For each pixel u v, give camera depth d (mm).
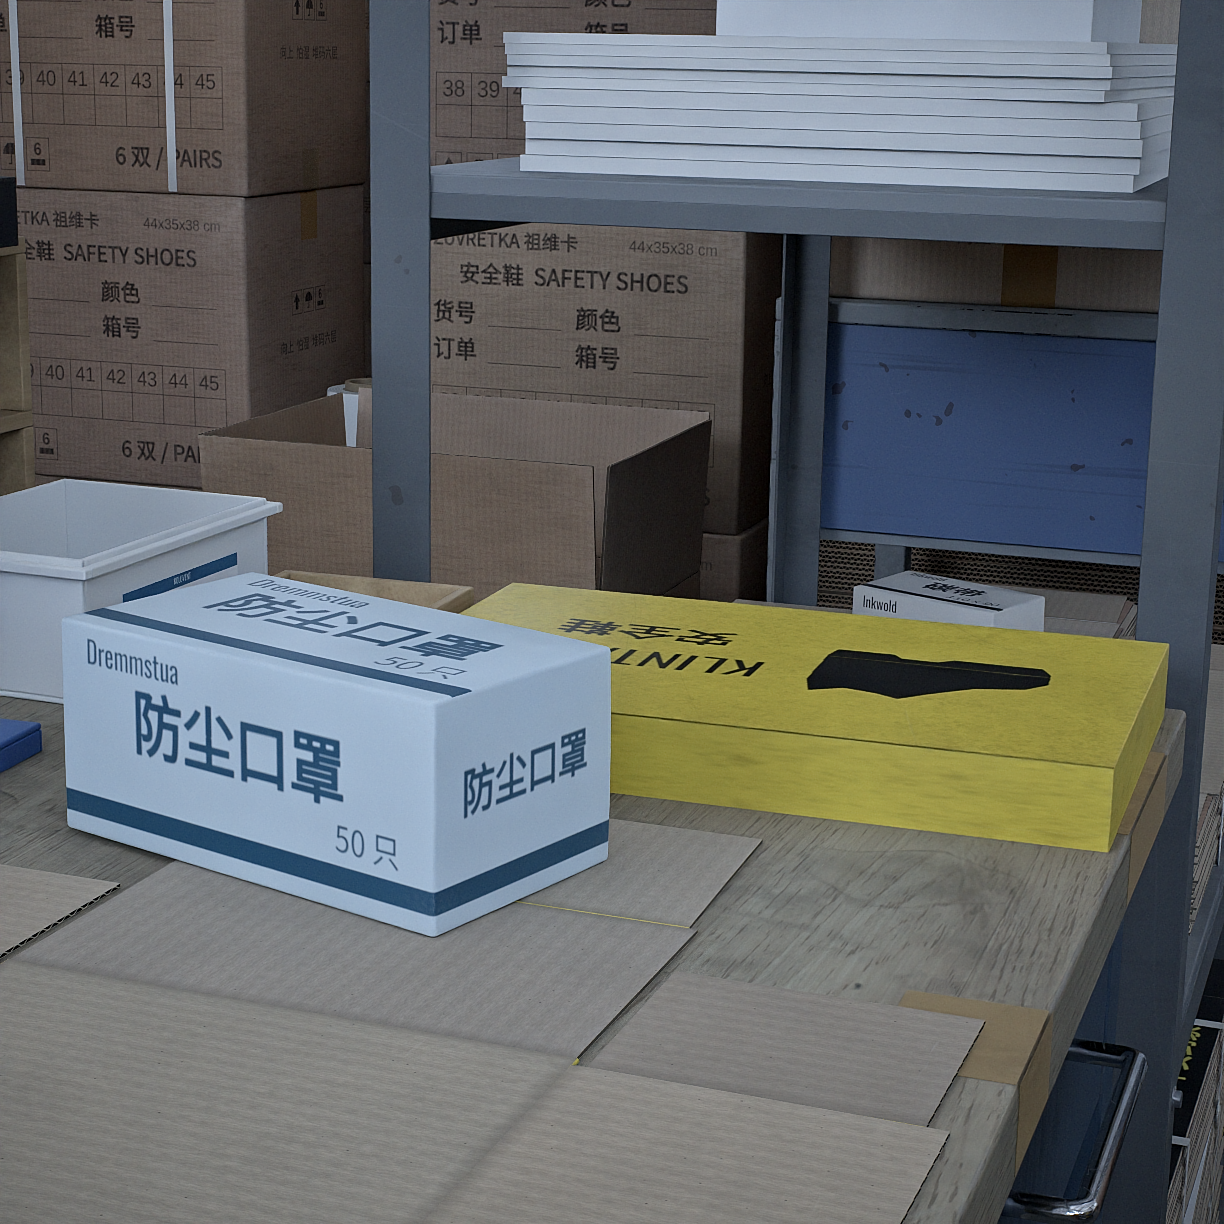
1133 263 2070
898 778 945
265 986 774
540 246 2862
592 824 884
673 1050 731
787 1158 662
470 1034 740
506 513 2375
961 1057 729
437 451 2795
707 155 1284
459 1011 757
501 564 2395
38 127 3058
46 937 813
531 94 1309
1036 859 914
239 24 2933
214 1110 684
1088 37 1279
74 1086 698
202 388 3062
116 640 887
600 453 2728
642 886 872
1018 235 1178
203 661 860
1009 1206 828
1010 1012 768
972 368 2109
